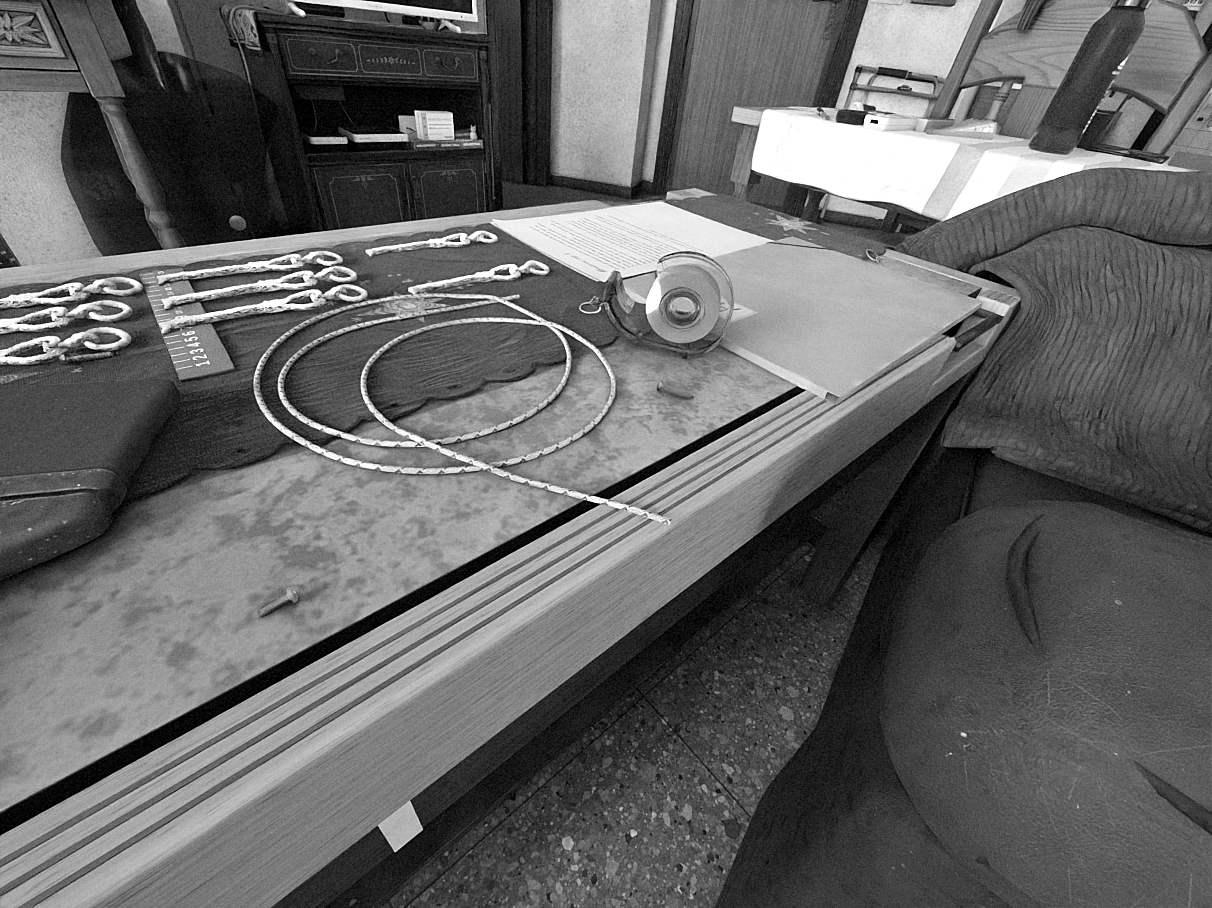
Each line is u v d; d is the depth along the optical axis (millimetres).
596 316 448
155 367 329
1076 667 185
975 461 590
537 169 3295
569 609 234
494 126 2573
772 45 2870
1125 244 585
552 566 236
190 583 212
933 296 547
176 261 466
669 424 333
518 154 3236
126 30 1174
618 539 251
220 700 181
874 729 300
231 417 296
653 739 749
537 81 3002
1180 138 5472
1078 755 171
